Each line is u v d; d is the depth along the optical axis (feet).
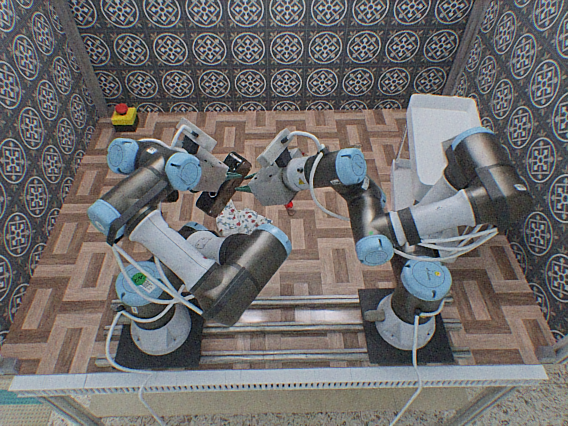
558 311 3.033
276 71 4.518
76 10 3.992
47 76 3.724
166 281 2.251
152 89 4.659
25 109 3.384
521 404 5.076
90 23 4.088
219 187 2.864
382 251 2.238
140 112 4.892
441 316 3.199
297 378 2.906
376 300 3.191
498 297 3.305
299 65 4.469
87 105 4.509
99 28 4.127
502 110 3.714
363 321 3.080
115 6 3.969
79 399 5.119
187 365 2.870
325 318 3.188
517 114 3.491
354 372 2.932
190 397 4.406
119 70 4.475
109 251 3.600
